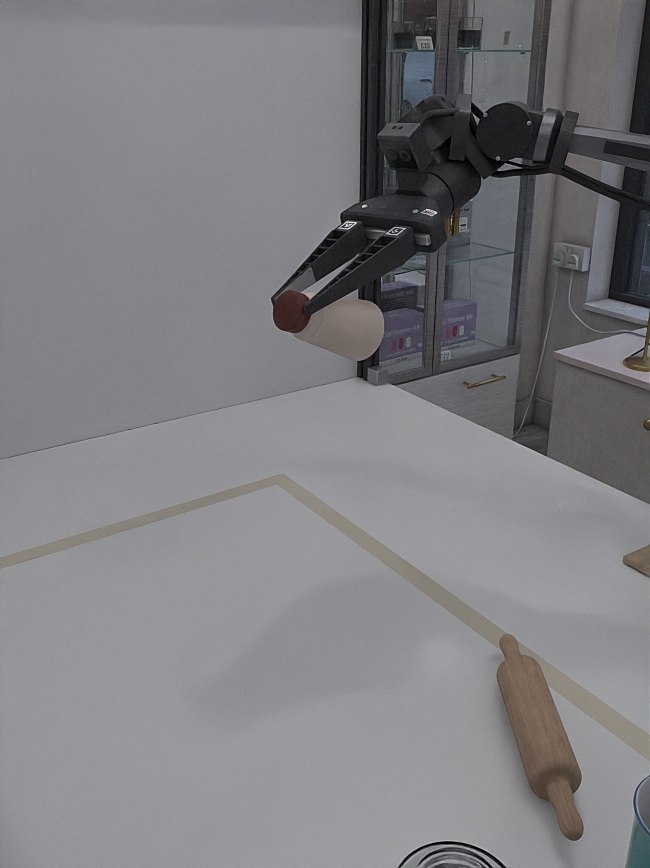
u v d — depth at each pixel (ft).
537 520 3.667
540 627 2.979
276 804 2.277
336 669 2.779
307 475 4.070
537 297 11.630
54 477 4.060
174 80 4.111
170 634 2.951
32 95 3.791
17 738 2.502
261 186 4.543
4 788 2.331
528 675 2.537
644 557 3.330
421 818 2.234
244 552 3.438
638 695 2.661
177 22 4.031
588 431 9.481
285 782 2.346
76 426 4.411
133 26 3.929
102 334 4.327
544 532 3.574
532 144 2.876
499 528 3.606
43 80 3.796
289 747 2.465
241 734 2.514
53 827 2.212
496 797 2.296
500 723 2.551
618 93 10.250
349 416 4.736
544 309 11.751
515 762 2.410
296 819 2.232
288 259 4.779
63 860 2.121
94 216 4.113
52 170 3.940
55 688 2.700
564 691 2.678
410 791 2.316
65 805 2.277
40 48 3.747
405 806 2.270
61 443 4.397
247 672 2.767
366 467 4.147
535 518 3.683
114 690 2.691
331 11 4.438
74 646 2.893
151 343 4.490
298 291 2.779
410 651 2.862
